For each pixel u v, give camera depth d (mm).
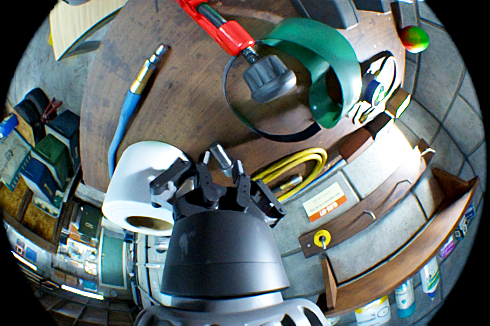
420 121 161
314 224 403
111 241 2452
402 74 118
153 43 76
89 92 72
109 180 192
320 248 333
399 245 146
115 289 1409
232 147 222
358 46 98
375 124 246
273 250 57
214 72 125
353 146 277
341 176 400
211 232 54
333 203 384
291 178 343
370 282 137
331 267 288
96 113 98
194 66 113
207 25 65
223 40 61
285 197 433
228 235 54
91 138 116
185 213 82
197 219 62
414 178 167
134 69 88
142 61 86
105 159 155
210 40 95
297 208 474
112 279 1598
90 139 116
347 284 212
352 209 315
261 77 67
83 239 960
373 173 312
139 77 89
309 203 447
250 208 113
